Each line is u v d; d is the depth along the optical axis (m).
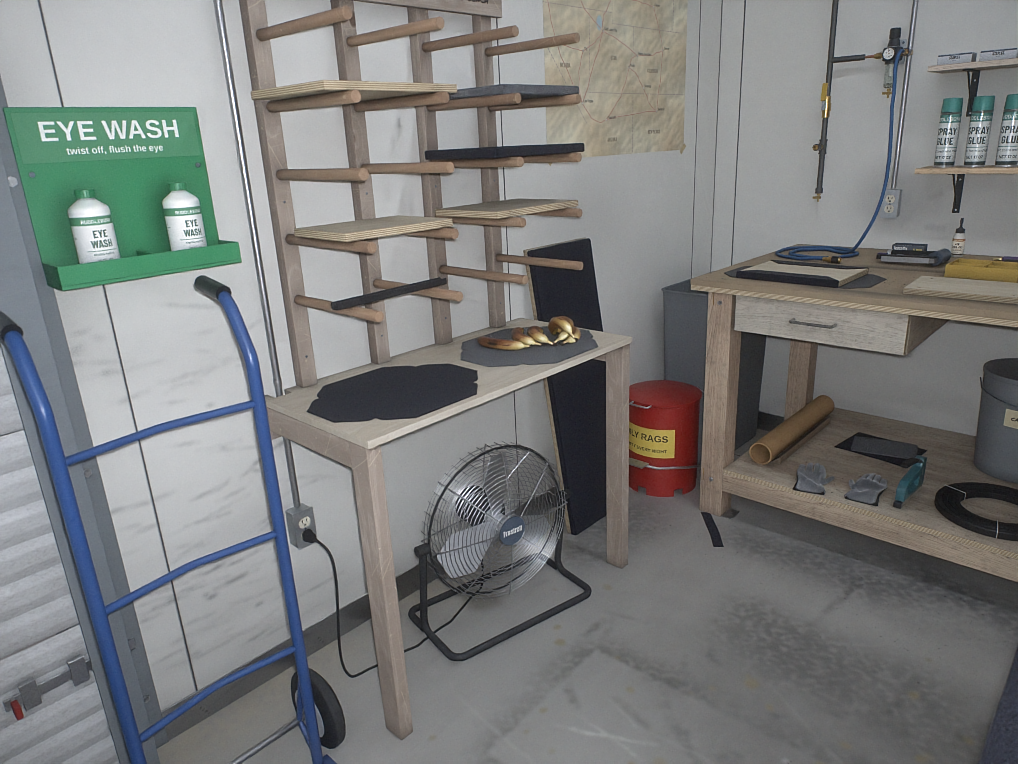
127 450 1.572
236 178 1.639
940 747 1.648
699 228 3.253
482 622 2.154
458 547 1.995
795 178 3.026
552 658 1.991
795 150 2.995
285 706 1.864
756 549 2.462
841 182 2.906
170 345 1.599
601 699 1.838
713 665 1.937
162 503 1.652
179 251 1.478
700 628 2.083
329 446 1.594
